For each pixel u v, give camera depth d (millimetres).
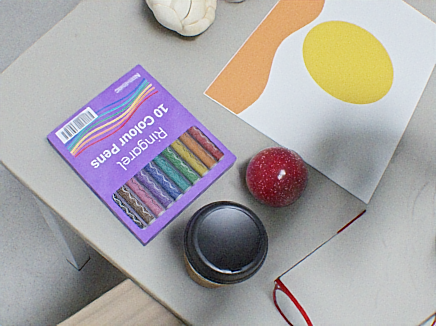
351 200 542
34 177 502
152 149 516
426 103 605
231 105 562
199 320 474
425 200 555
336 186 545
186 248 399
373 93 596
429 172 569
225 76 574
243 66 583
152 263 488
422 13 664
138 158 510
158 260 490
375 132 576
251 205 524
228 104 562
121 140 515
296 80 586
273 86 579
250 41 597
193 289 484
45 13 1447
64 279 1180
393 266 520
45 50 558
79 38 569
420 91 609
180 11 536
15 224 1210
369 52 619
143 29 585
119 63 564
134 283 511
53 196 498
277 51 598
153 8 544
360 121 578
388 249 527
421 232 539
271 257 507
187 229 404
